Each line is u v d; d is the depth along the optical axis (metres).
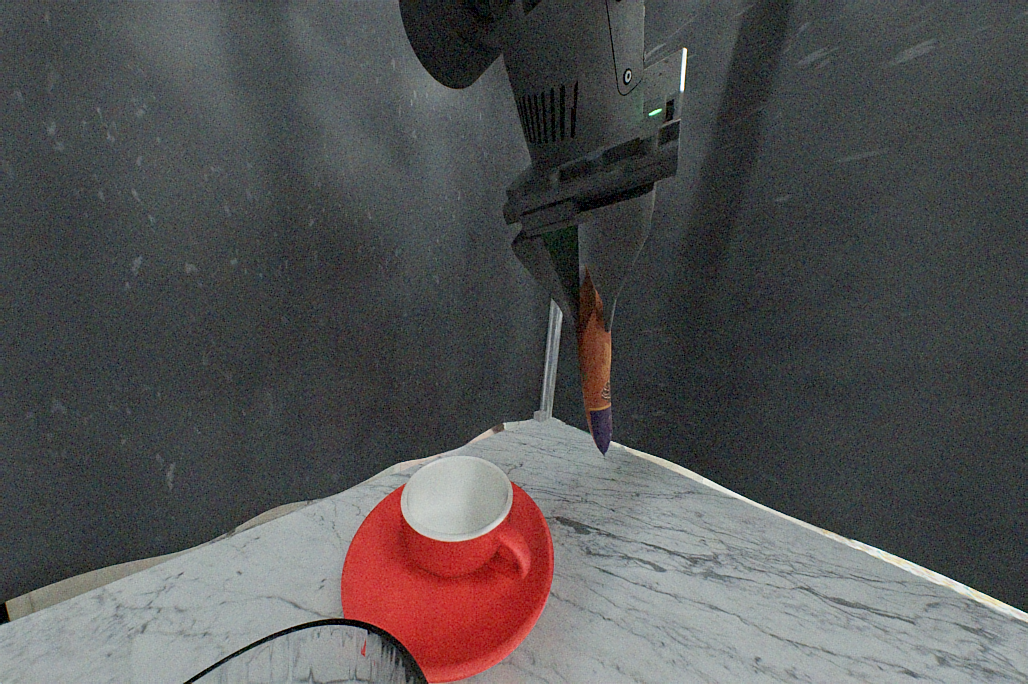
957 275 0.197
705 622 0.159
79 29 0.128
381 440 0.279
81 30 0.128
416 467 0.298
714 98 0.305
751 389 0.283
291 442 0.222
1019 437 0.182
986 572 0.192
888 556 0.407
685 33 0.320
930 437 0.208
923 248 0.206
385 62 0.230
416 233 0.271
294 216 0.197
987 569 0.192
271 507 0.221
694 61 0.316
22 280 0.132
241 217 0.182
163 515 0.172
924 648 0.154
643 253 0.365
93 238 0.140
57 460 0.148
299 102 0.187
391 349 0.275
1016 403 0.183
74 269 0.139
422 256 0.277
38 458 0.144
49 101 0.127
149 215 0.149
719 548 0.216
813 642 0.153
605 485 0.291
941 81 0.197
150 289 0.153
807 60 0.247
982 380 0.192
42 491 0.146
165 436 0.166
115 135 0.138
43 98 0.127
